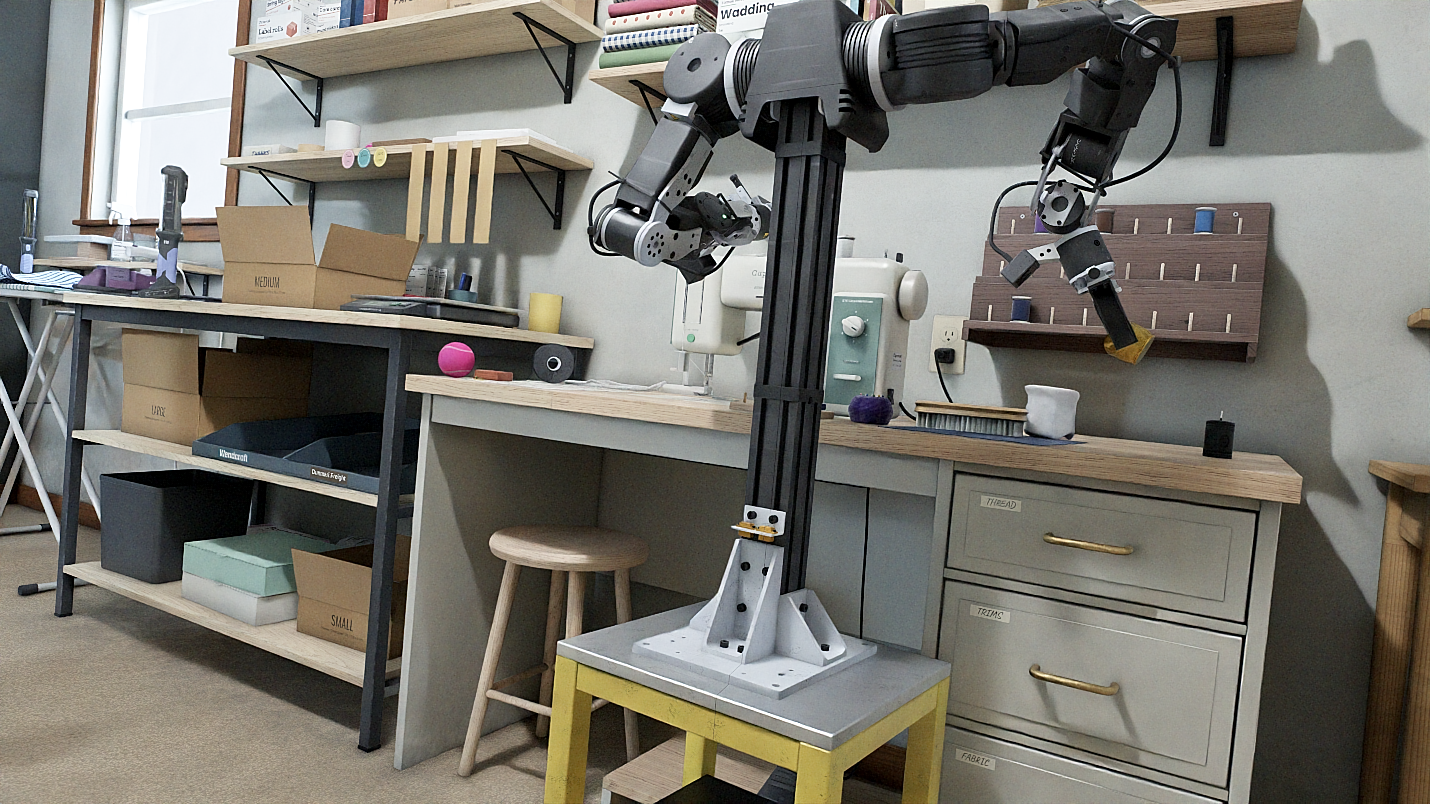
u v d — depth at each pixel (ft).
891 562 5.846
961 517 3.838
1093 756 3.564
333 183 8.991
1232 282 4.639
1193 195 5.135
